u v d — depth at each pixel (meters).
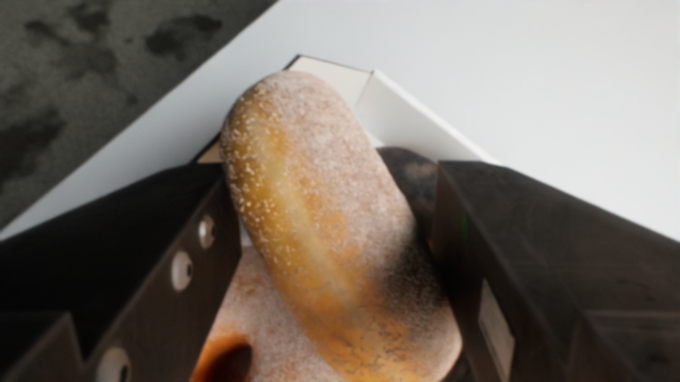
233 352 0.188
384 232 0.093
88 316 0.057
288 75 0.114
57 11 1.272
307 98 0.103
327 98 0.106
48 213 0.252
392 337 0.095
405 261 0.094
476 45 0.338
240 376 0.182
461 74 0.328
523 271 0.066
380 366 0.098
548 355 0.053
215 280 0.099
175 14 1.332
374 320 0.094
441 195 0.110
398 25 0.331
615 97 0.345
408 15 0.335
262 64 0.303
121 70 1.252
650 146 0.336
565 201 0.090
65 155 1.158
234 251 0.116
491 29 0.345
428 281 0.098
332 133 0.098
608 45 0.359
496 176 0.103
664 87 0.356
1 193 1.106
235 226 0.117
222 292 0.104
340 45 0.318
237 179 0.100
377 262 0.092
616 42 0.361
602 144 0.330
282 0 0.321
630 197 0.320
